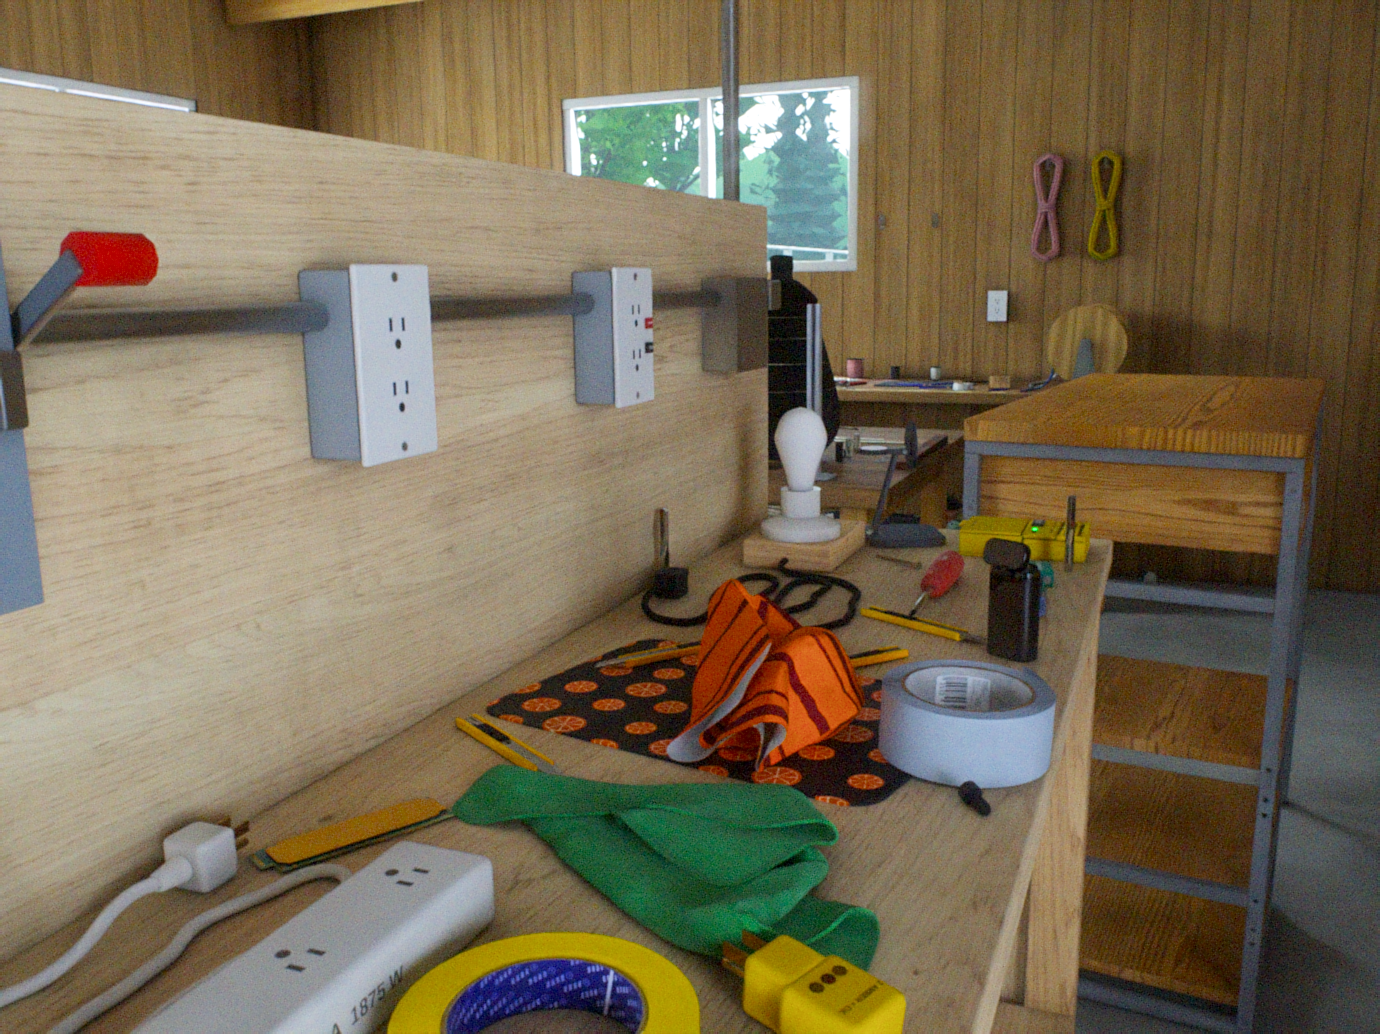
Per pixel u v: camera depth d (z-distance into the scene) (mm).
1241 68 4375
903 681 775
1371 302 4358
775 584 1198
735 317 1295
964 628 1058
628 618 1107
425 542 849
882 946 553
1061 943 1464
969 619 1085
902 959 542
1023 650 958
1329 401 4473
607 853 622
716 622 824
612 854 621
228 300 658
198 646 653
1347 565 4555
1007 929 571
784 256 2673
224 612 670
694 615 1113
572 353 1037
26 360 543
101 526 588
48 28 4521
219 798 675
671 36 5180
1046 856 1451
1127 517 1854
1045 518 1918
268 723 709
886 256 5007
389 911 521
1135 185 4589
